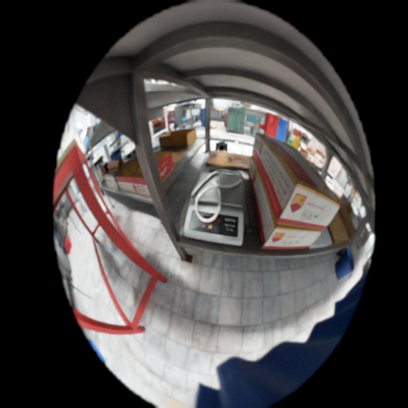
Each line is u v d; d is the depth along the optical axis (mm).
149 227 764
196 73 233
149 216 836
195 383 146
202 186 549
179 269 590
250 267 608
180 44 53
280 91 216
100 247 531
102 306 232
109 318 215
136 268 538
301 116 494
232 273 589
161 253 641
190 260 628
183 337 341
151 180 245
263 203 468
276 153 337
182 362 237
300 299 405
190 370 208
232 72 220
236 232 450
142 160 206
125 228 727
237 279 565
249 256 445
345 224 462
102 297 279
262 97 533
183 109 2940
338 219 495
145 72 93
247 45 54
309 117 359
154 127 3524
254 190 630
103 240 588
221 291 522
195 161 1506
